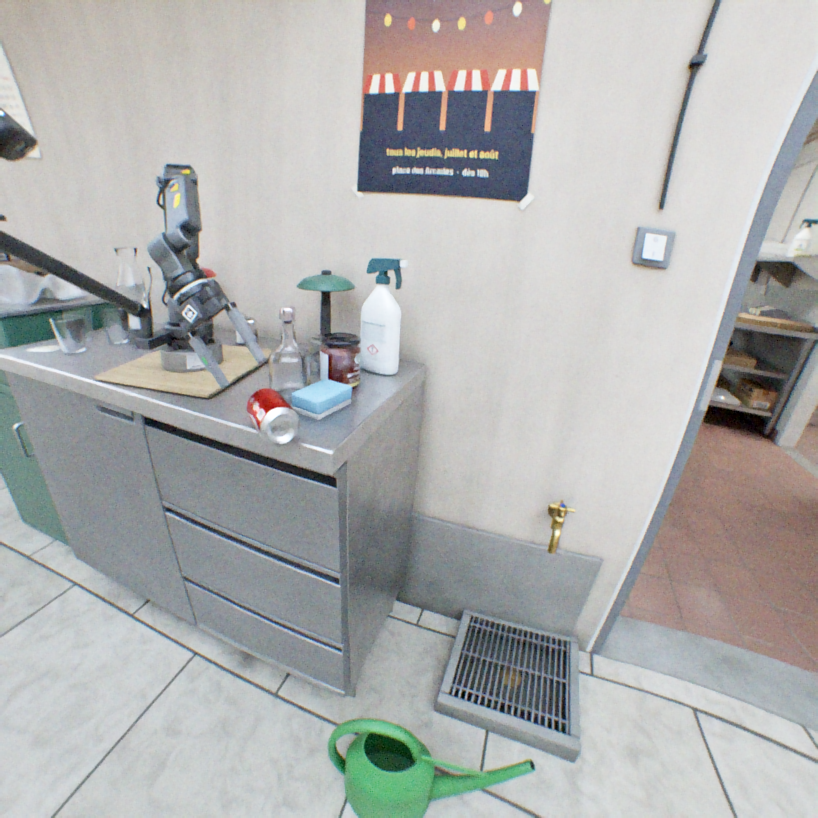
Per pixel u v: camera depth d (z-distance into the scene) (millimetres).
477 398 1048
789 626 1331
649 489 970
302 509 720
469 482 1142
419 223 943
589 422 969
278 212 1052
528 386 992
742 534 1803
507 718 959
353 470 717
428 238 949
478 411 1060
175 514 900
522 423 1030
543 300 910
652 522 996
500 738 968
